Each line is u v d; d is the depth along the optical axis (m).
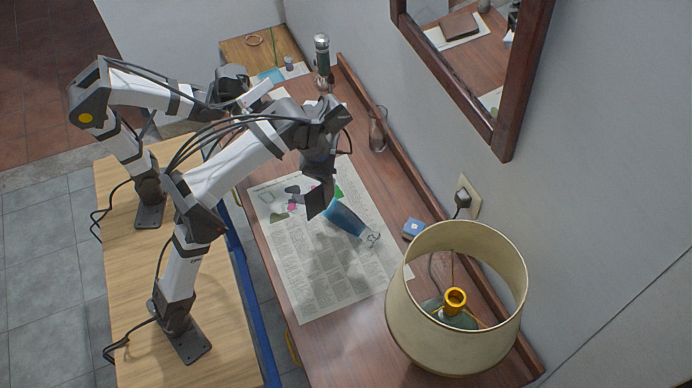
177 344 1.158
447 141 1.135
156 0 1.980
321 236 1.290
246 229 2.247
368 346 1.128
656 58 0.557
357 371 1.098
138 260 1.295
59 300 2.085
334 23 1.620
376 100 1.496
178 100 1.136
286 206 1.345
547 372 1.069
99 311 2.052
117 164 1.476
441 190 1.268
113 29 2.001
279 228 1.308
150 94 1.103
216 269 1.273
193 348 1.151
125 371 1.137
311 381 1.089
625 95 0.615
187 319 1.163
